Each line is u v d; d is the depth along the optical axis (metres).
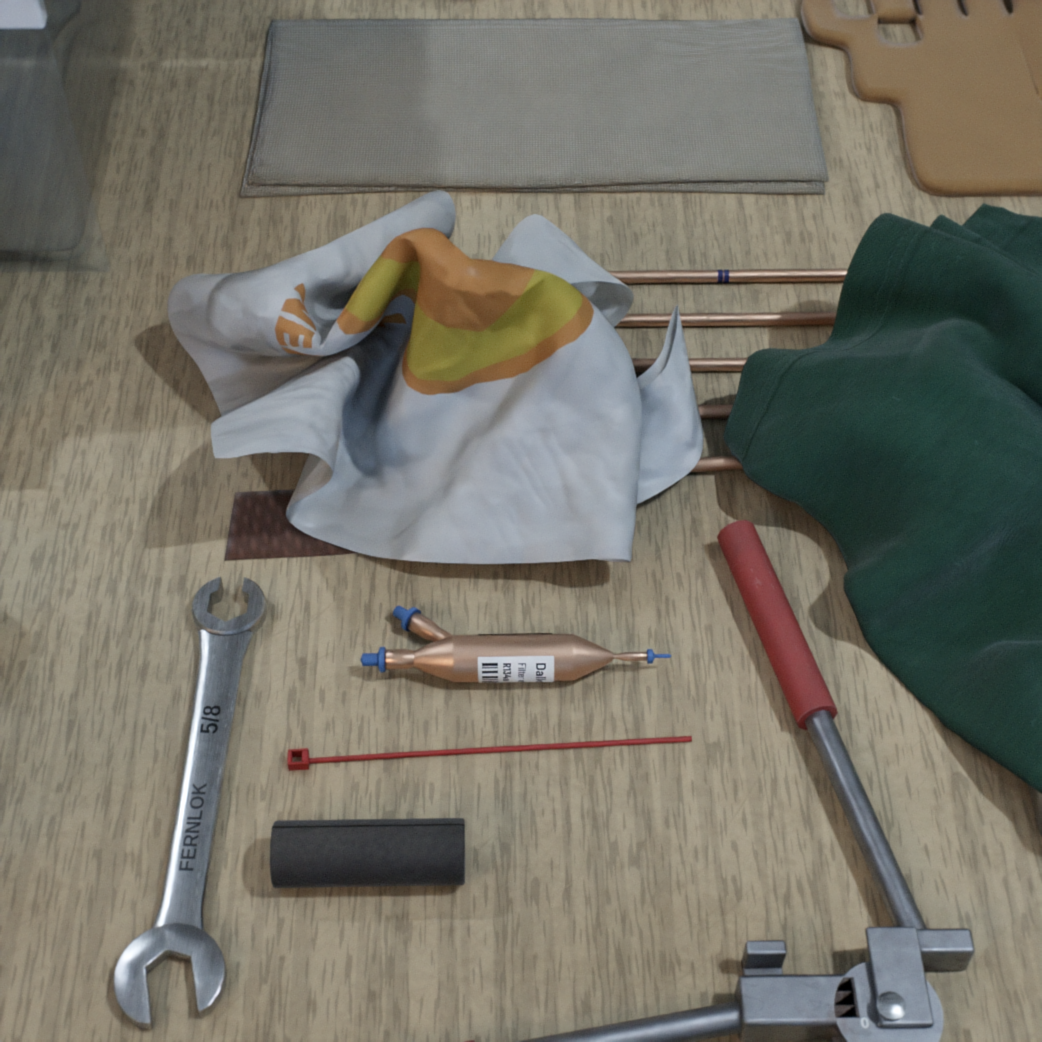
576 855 0.623
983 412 0.675
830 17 0.942
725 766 0.647
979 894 0.614
